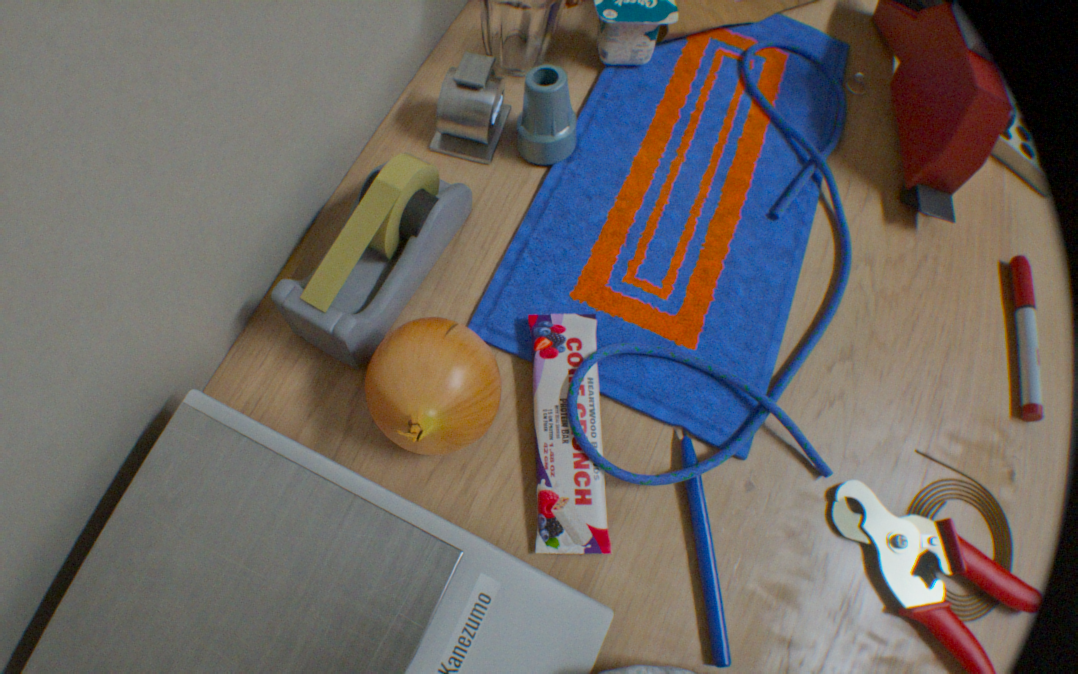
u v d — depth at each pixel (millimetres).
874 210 397
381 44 388
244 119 295
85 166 217
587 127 424
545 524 324
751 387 340
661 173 408
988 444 335
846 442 341
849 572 315
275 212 362
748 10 463
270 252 377
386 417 300
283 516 273
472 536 277
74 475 288
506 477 344
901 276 378
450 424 289
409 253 355
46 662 253
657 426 351
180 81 243
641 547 327
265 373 374
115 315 270
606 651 309
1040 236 387
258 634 255
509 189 414
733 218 393
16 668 297
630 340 365
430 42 457
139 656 253
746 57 438
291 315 337
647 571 323
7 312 212
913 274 379
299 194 379
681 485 338
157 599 262
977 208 396
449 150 423
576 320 360
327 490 276
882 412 346
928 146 361
